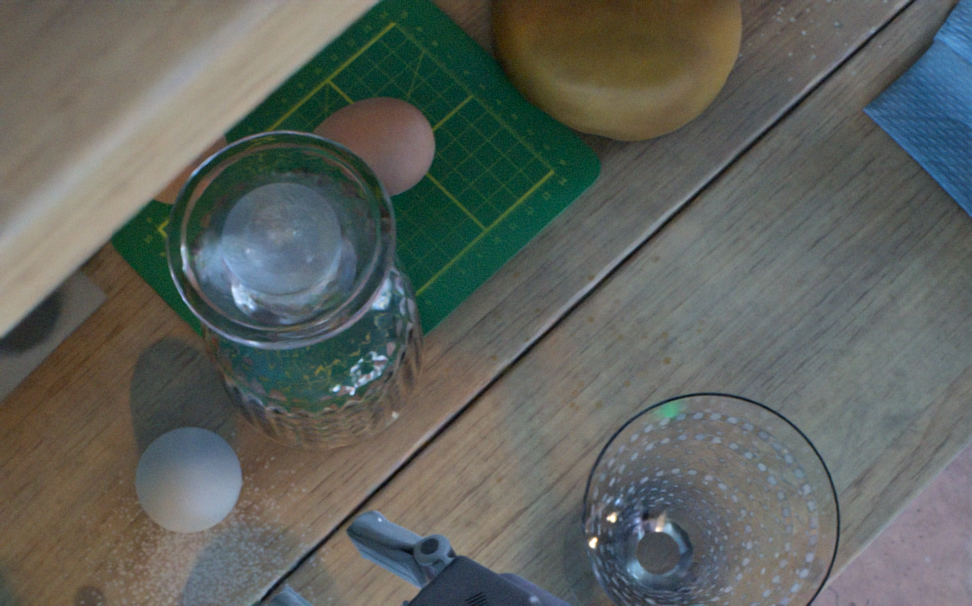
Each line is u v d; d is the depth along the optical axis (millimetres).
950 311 602
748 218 605
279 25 154
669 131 596
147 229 601
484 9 610
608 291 603
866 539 597
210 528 597
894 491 598
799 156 607
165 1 148
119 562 596
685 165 606
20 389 600
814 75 608
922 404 600
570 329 602
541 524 597
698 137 606
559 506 598
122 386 600
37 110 147
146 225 601
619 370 601
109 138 148
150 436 599
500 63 600
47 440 599
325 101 604
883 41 610
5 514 597
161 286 600
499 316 602
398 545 485
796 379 601
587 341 602
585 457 599
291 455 598
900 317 602
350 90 605
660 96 570
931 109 605
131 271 603
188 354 601
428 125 572
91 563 596
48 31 148
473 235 601
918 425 599
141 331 602
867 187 606
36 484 598
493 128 604
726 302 603
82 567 596
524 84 588
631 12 563
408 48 606
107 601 595
